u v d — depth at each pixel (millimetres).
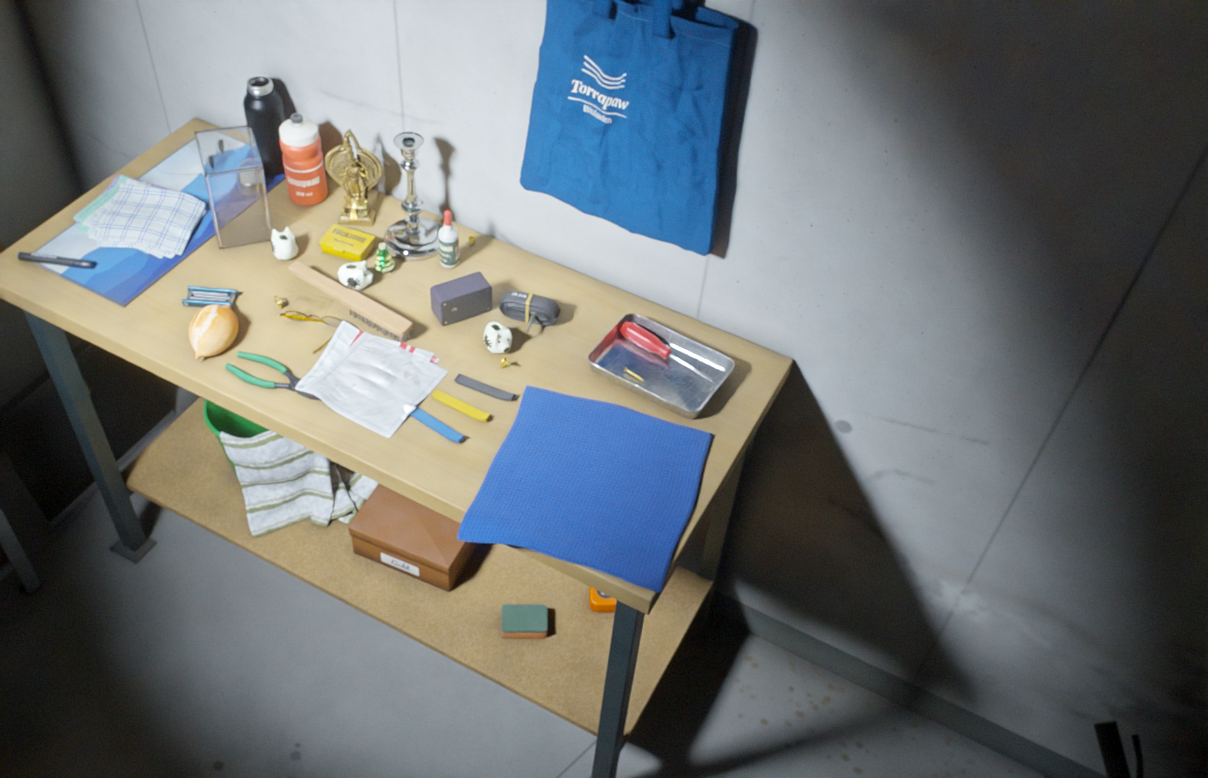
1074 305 1676
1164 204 1512
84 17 2356
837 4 1552
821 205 1777
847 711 2524
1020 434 1880
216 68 2260
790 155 1745
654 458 1833
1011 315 1739
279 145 2210
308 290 2052
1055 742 2360
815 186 1760
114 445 2828
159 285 2038
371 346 1963
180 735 2395
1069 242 1614
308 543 2477
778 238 1859
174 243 2092
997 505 2008
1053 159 1546
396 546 2366
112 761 2349
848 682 2572
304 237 2148
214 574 2663
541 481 1787
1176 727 2155
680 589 2454
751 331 2022
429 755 2398
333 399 1871
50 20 2417
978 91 1535
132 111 2486
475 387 1911
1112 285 1625
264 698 2462
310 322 1998
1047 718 2322
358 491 2573
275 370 1917
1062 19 1423
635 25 1672
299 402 1872
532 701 2270
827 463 2148
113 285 2025
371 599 2392
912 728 2505
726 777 2404
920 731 2501
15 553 2495
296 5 2043
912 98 1588
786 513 2300
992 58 1497
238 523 2501
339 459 1830
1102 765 2334
